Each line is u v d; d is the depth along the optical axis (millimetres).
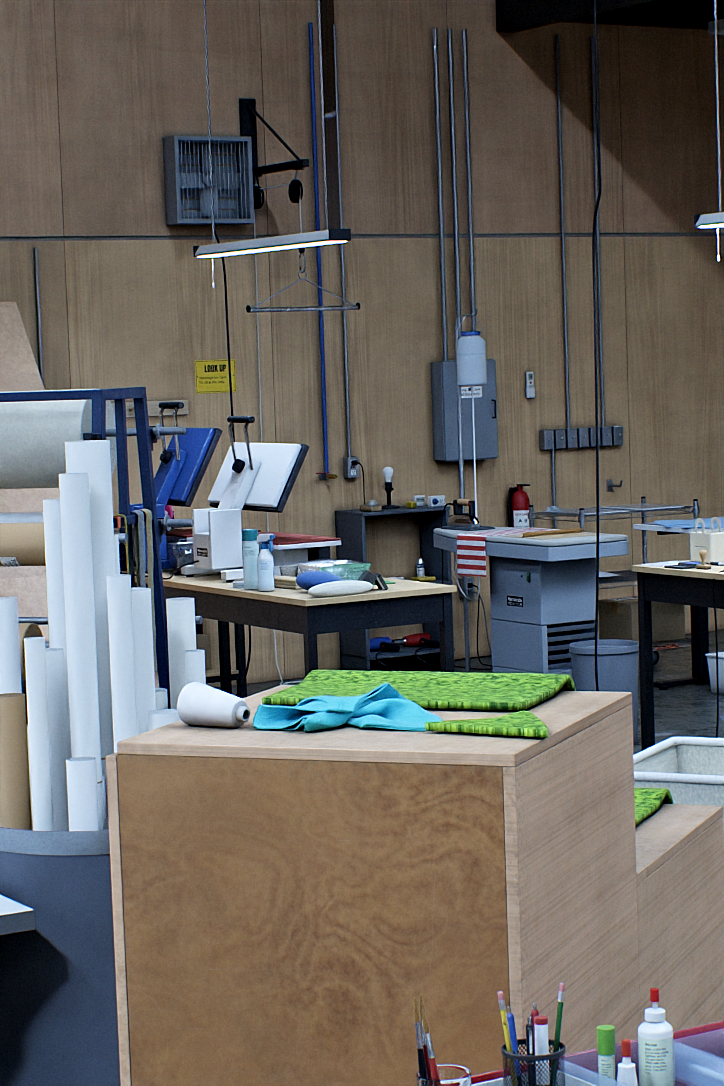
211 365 13126
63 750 4914
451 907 3289
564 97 14241
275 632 13417
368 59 13540
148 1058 3486
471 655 14099
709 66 14786
